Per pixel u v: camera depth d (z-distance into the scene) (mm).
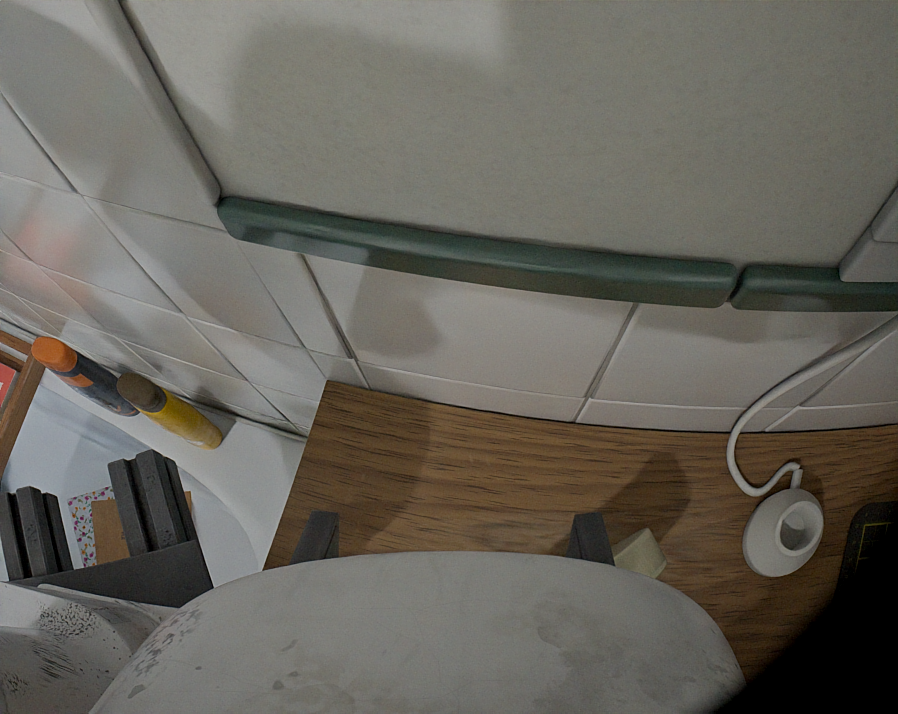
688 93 160
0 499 393
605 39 158
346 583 52
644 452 353
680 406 321
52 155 312
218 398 691
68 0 209
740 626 240
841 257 184
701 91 158
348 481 400
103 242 388
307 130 234
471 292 272
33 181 359
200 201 289
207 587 329
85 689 212
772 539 255
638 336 260
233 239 310
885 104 131
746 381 270
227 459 708
